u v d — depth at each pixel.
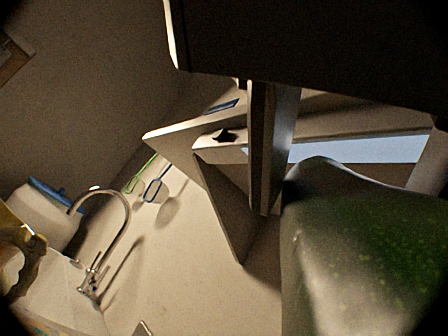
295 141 0.180
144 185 1.017
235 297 0.409
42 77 1.347
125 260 0.770
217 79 1.462
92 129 1.548
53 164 1.394
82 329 0.499
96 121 1.564
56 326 0.384
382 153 0.141
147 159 1.370
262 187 0.081
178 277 0.543
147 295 0.574
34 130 1.325
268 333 0.328
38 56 1.325
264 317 0.350
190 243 0.597
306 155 0.186
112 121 1.633
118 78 1.658
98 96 1.572
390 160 0.142
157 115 1.849
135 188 0.982
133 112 1.729
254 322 0.354
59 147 1.418
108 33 1.604
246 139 0.226
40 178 1.345
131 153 1.717
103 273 0.690
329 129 0.159
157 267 0.624
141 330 0.485
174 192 0.848
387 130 0.127
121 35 1.665
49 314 0.613
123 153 1.680
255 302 0.377
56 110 1.405
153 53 1.829
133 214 0.979
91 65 1.538
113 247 0.773
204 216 0.631
